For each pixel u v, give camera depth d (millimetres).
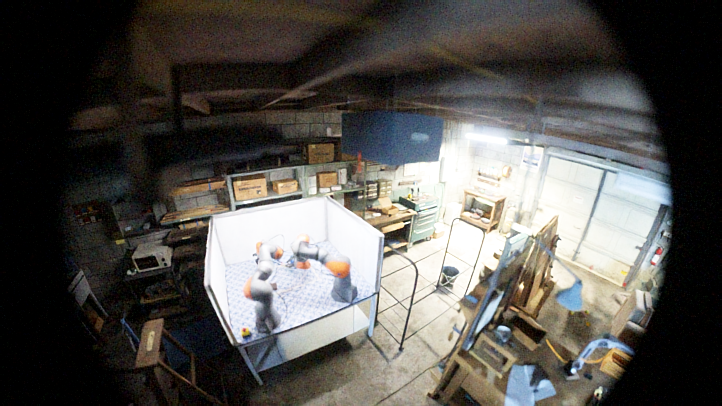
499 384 1071
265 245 1802
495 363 1203
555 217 2939
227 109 2389
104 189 1684
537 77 605
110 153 367
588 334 2013
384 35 420
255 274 1605
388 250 3823
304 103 2633
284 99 2641
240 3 365
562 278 3195
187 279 2573
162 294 2117
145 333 985
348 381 1866
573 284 845
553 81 562
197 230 2304
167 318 2216
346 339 2362
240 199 2374
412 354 2172
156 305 2215
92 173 304
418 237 4268
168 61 599
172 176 457
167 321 2173
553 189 3825
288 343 2022
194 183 2202
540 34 408
